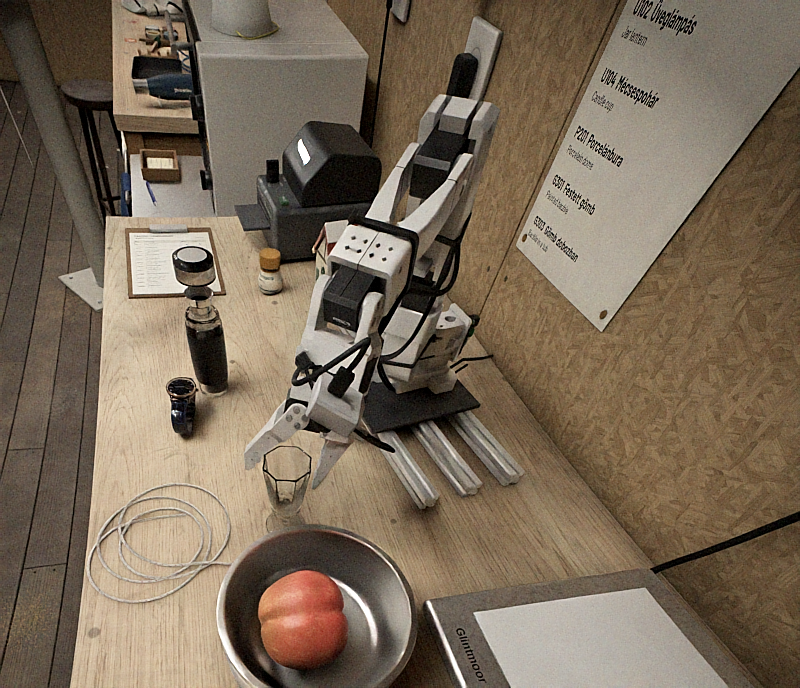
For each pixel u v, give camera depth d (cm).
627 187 45.0
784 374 35.3
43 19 382.3
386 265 29.8
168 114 129.5
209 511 47.6
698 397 40.4
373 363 33.0
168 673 37.2
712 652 38.0
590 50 48.7
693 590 42.8
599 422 49.6
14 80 402.6
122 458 51.7
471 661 36.5
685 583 43.3
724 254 38.2
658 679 36.4
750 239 36.7
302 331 68.7
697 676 36.7
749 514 38.1
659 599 40.6
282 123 92.3
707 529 40.9
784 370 35.3
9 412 186.0
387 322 34.3
